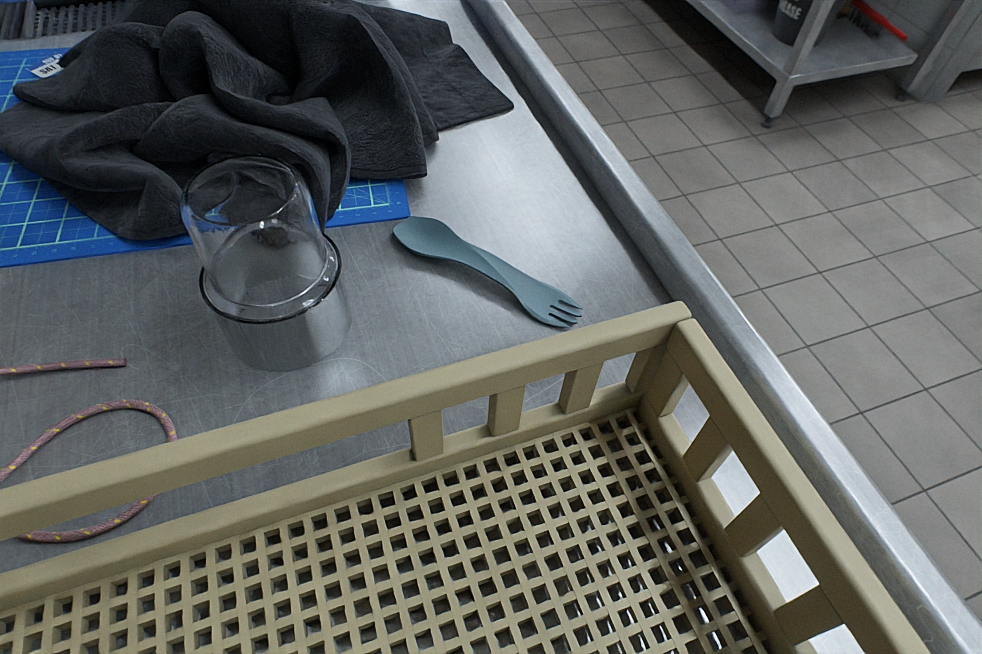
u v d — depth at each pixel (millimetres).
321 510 321
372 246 459
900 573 304
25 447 347
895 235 1814
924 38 2208
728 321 395
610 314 432
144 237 435
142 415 364
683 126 2098
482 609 296
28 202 465
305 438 263
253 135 444
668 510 333
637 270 459
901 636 219
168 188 442
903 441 1385
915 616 300
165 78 494
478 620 305
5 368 370
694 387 301
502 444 343
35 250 435
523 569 322
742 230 1790
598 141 506
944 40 2092
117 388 374
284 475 346
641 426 363
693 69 2334
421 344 407
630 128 2074
